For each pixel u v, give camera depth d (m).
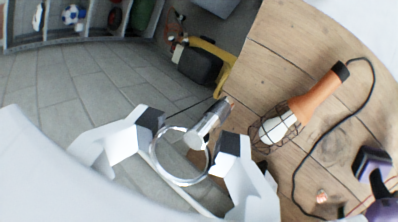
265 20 0.296
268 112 0.324
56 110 0.459
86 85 0.667
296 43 0.271
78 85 0.638
